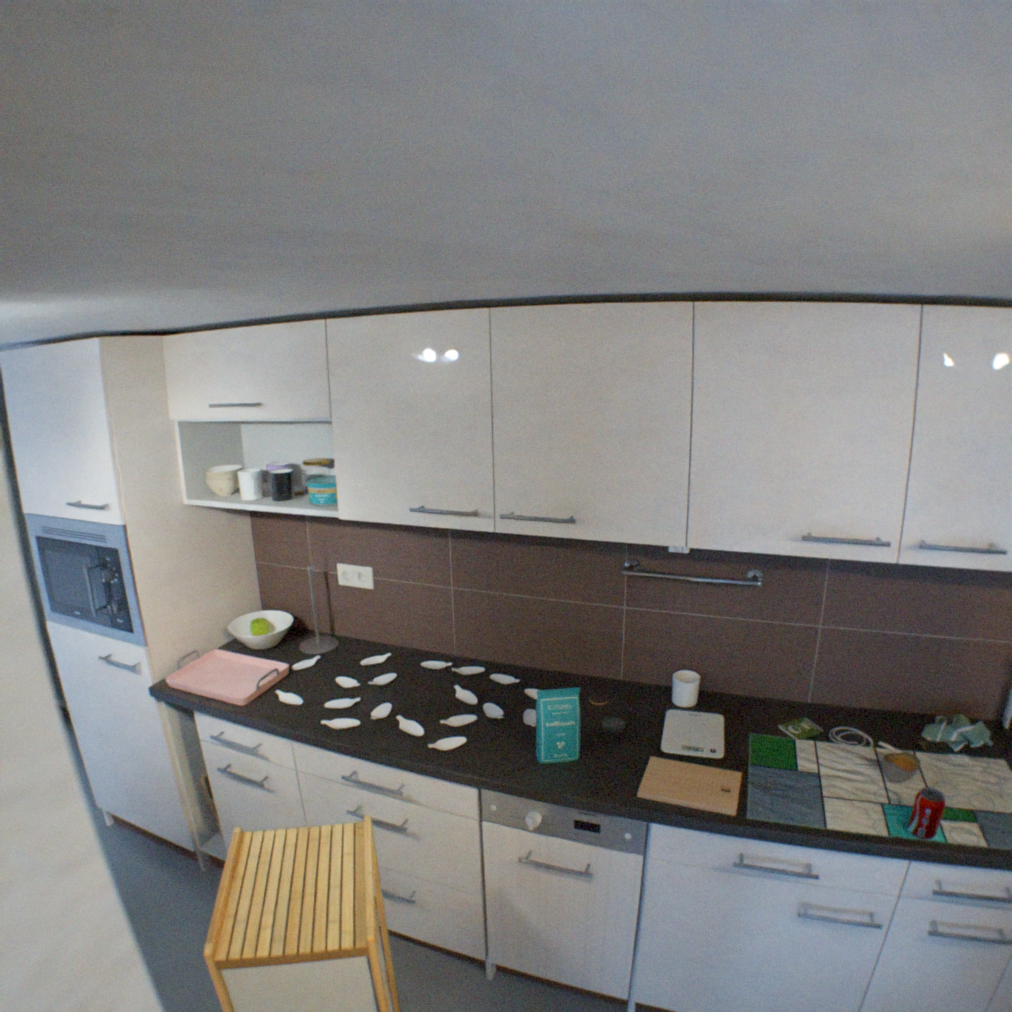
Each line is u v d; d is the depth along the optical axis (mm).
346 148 396
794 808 1390
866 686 1769
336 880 1262
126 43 227
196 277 920
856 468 1343
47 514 2038
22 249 585
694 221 644
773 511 1432
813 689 1830
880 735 1645
